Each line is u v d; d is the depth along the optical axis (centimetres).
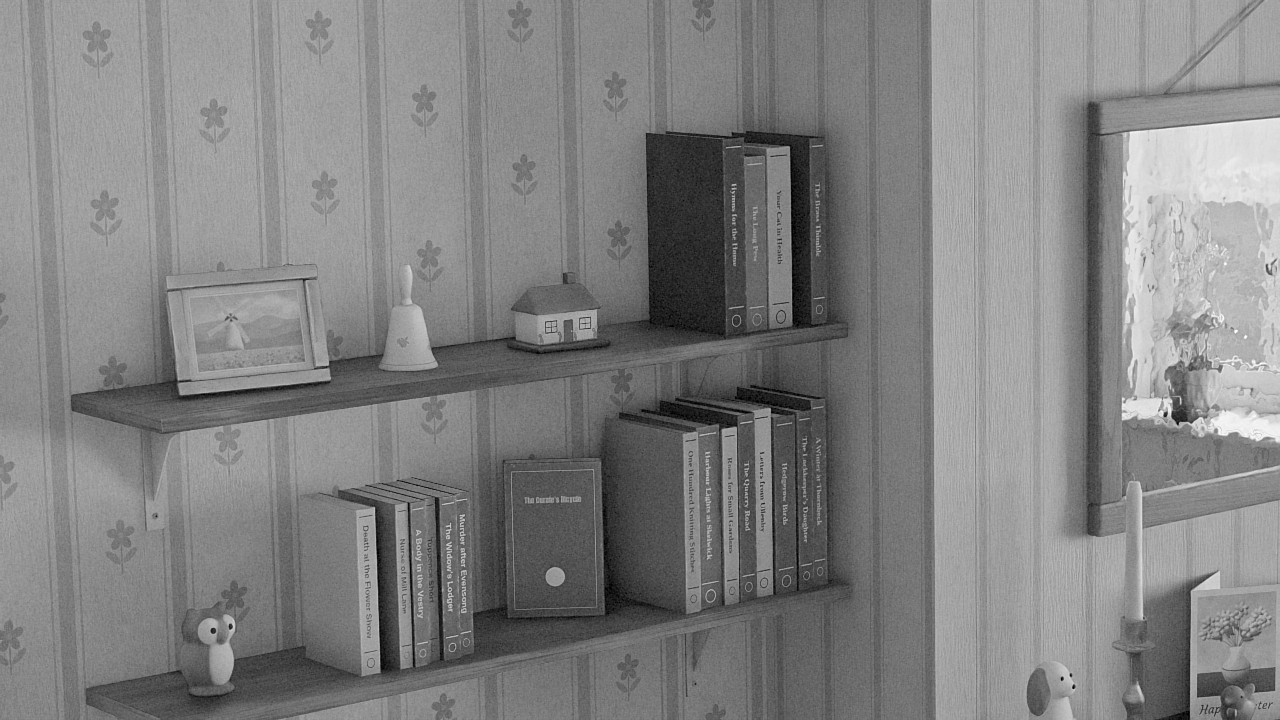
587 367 332.8
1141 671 376.9
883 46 350.1
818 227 353.1
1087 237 362.7
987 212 352.1
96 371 317.3
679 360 340.6
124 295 318.3
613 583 357.5
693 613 347.6
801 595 355.7
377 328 338.1
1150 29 365.4
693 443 345.1
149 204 318.9
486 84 343.6
